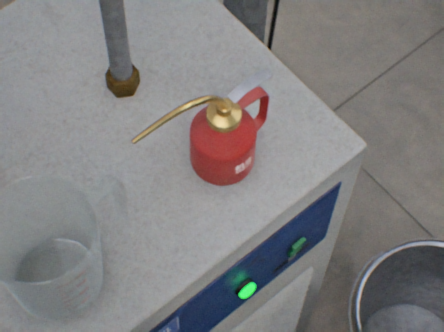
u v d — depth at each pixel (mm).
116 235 1068
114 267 1050
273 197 1095
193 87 1164
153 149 1121
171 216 1081
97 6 1219
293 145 1128
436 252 1666
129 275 1046
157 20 1210
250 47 1193
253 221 1080
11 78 1165
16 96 1153
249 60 1184
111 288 1038
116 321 1021
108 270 1048
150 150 1121
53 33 1198
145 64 1178
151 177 1104
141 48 1189
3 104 1147
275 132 1136
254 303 1331
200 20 1212
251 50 1191
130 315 1024
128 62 1105
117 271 1048
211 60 1183
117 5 1001
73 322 1019
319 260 1420
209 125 1023
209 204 1089
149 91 1160
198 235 1070
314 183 1105
